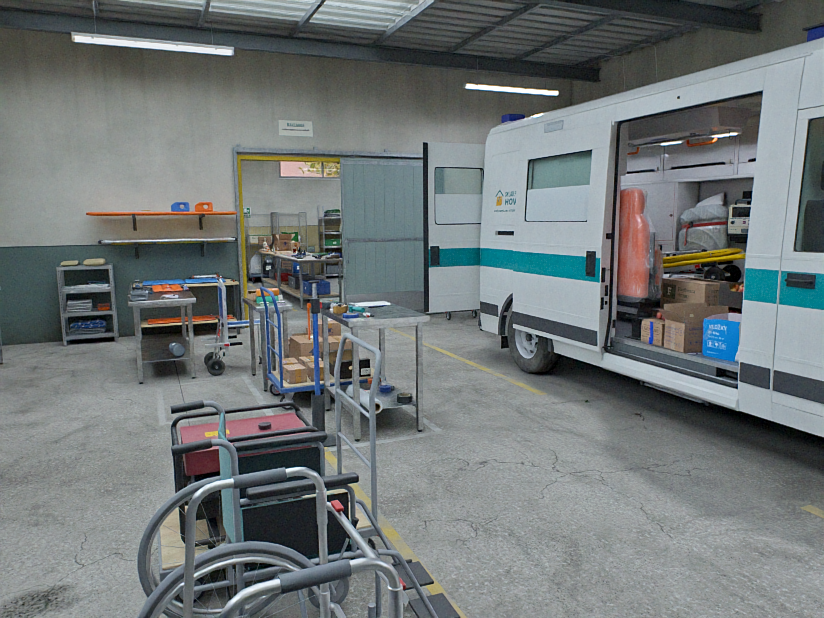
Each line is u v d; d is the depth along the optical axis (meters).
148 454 4.229
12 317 8.043
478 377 6.187
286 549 1.914
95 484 3.754
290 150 9.059
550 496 3.529
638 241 4.980
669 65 8.849
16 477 3.869
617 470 3.881
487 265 6.852
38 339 8.189
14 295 8.021
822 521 3.209
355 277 9.695
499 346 7.672
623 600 2.565
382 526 3.203
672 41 8.772
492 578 2.731
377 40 8.591
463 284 7.008
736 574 2.743
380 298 9.899
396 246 9.893
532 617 2.462
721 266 5.999
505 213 6.476
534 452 4.194
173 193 8.596
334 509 1.766
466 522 3.237
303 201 16.685
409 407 5.222
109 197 8.298
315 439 2.391
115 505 3.473
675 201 6.383
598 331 5.103
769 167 3.750
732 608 2.505
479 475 3.827
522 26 8.193
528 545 3.004
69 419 4.999
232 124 8.777
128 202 8.394
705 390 4.264
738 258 5.318
